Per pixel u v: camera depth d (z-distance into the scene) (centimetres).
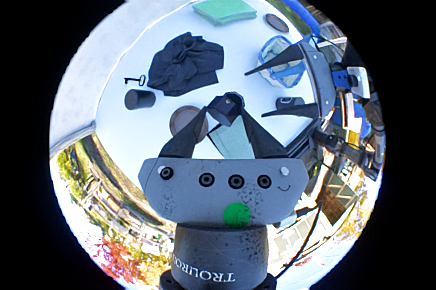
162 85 27.7
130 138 35.3
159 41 19.5
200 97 31.7
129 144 36.4
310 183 206.7
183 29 18.4
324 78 5.6
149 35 16.3
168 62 23.5
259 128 9.0
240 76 29.1
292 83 21.2
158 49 21.4
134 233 302.8
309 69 6.9
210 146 39.2
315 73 6.3
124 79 23.8
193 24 17.6
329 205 224.6
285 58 7.9
